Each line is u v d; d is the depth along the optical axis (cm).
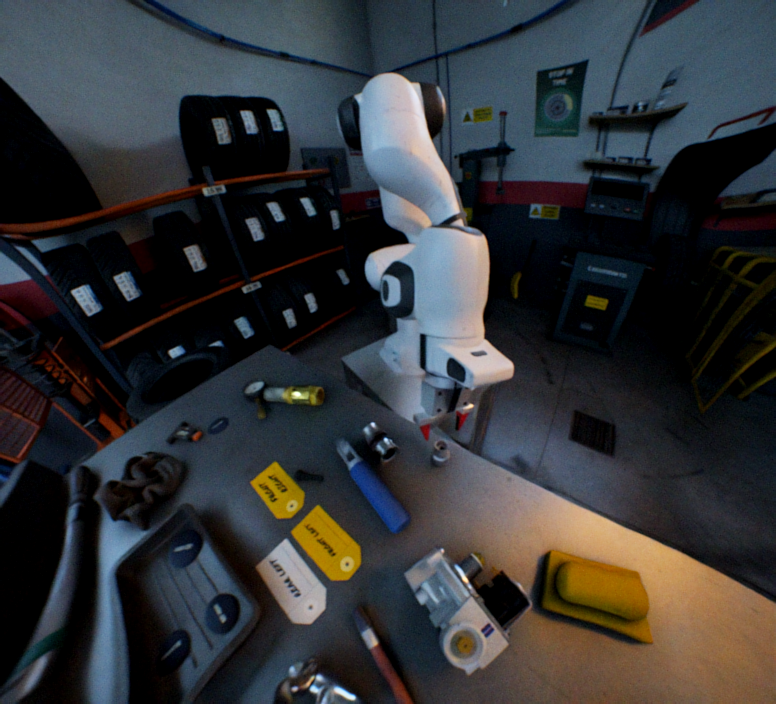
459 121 220.1
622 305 158.7
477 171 229.4
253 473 40.6
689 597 19.0
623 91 130.3
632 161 144.6
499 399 161.4
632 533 25.7
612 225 164.6
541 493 33.0
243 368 67.6
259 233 159.8
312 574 27.9
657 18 110.9
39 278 82.7
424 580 22.4
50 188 75.6
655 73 118.7
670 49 112.7
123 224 133.2
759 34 101.5
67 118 96.1
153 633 21.2
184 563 28.1
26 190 71.9
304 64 174.8
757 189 118.4
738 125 112.4
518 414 149.5
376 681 18.6
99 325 106.2
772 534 72.1
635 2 112.3
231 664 19.6
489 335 225.5
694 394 136.7
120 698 16.4
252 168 146.5
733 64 106.4
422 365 30.5
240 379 63.5
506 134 203.3
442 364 27.9
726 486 87.1
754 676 15.8
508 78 169.5
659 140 133.0
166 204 150.2
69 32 91.5
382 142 30.1
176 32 111.6
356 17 184.5
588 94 143.4
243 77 147.2
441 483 36.5
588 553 25.5
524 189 224.6
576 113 157.2
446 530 31.0
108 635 21.1
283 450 44.1
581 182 189.2
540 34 137.5
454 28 163.5
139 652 19.1
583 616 19.3
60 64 91.7
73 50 92.9
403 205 51.2
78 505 32.1
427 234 26.1
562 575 21.9
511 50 153.3
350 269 251.0
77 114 97.7
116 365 157.0
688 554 71.7
